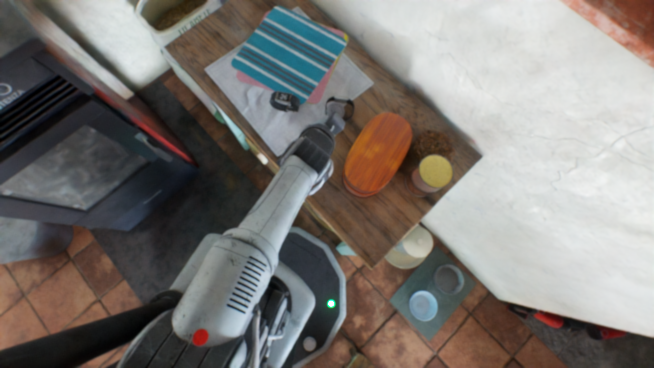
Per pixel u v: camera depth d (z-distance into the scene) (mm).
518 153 675
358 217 706
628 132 470
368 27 774
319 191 721
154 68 1623
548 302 1045
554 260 851
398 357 1327
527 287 1090
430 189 633
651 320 720
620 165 516
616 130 481
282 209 349
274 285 670
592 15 395
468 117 719
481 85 625
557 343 1344
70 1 1130
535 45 487
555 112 540
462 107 712
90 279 1405
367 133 662
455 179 731
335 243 1454
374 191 665
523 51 509
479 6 514
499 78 581
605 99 463
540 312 1193
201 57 815
